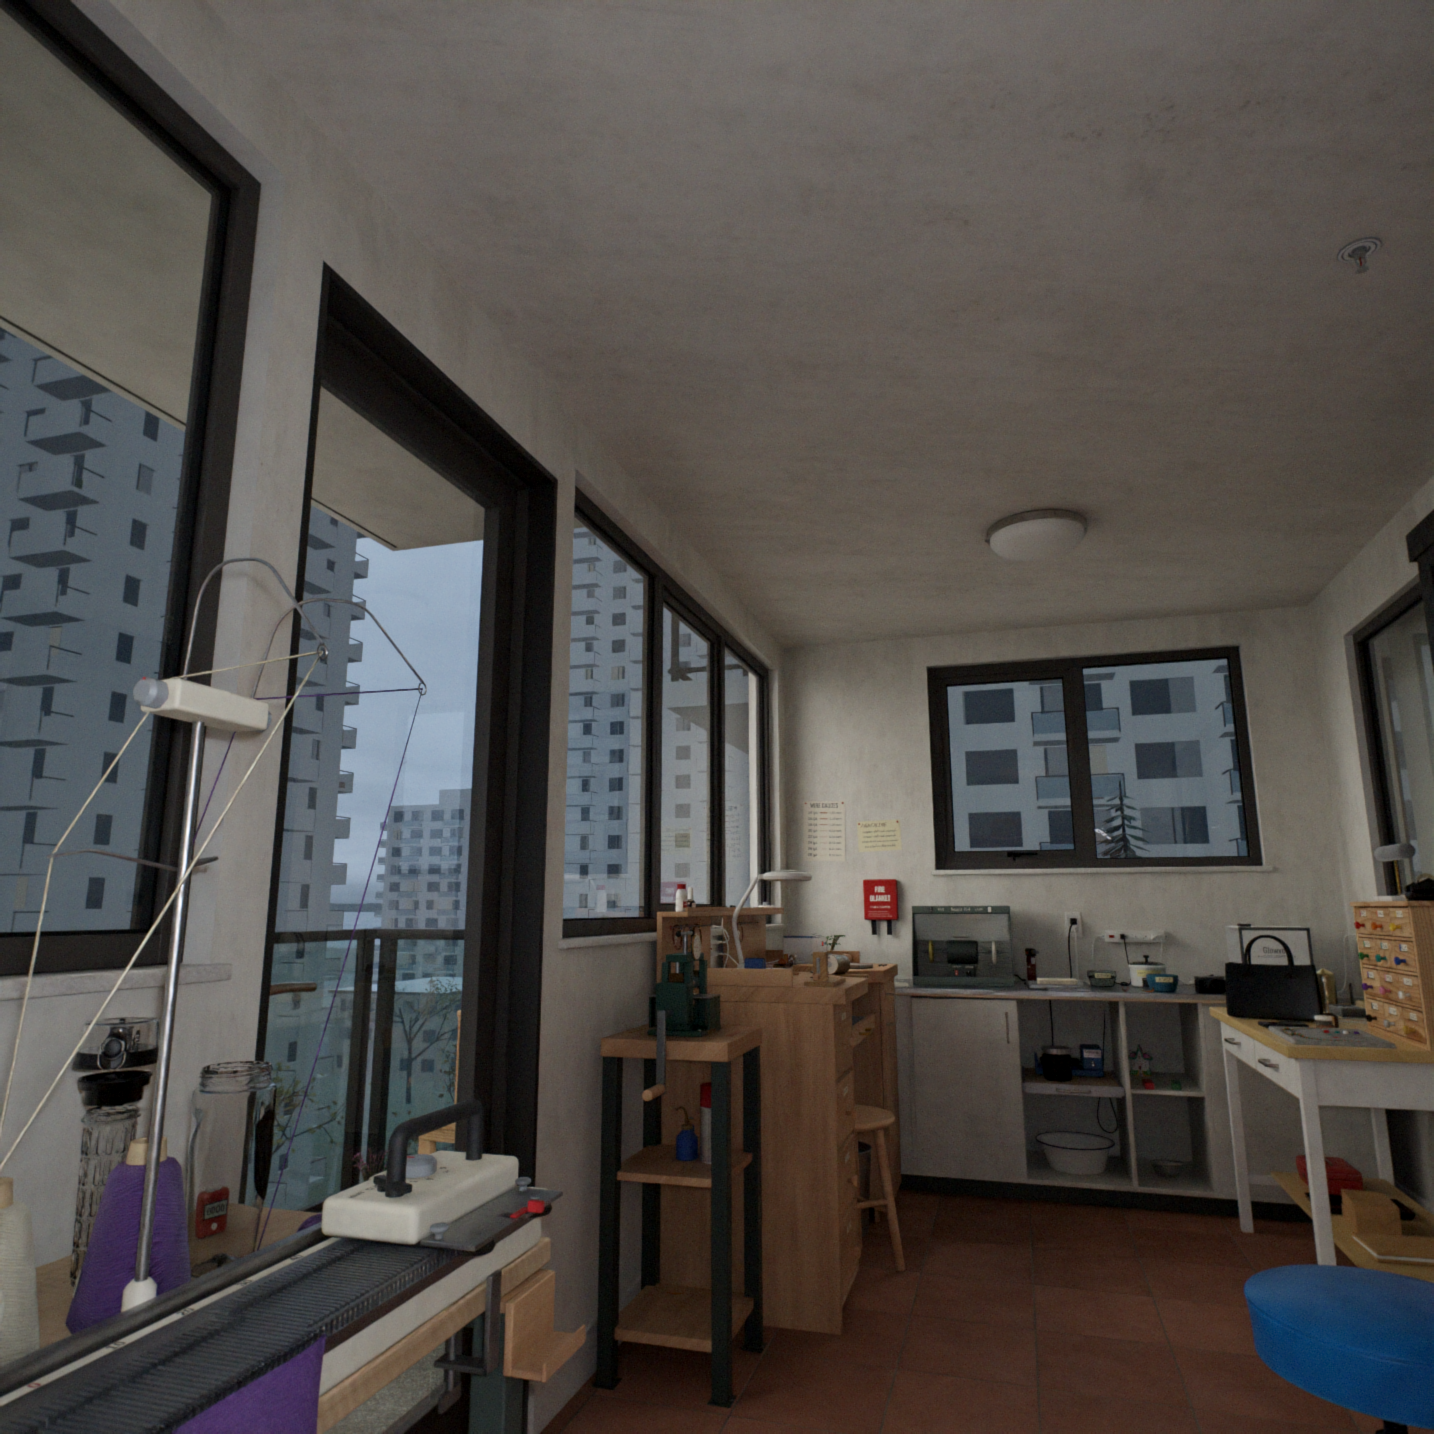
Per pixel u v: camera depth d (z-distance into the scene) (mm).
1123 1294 2844
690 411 2606
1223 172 1763
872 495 3138
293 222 1582
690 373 2421
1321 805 4137
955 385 2479
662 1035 2388
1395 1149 3645
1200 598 4191
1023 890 4425
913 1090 3923
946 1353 2469
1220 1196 3548
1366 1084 2526
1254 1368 2387
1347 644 3861
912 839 4613
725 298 2124
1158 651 4485
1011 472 2975
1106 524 3380
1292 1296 1321
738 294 2110
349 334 1816
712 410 2601
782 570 3834
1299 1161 3284
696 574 3600
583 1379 2312
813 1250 2633
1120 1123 3992
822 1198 2651
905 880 4588
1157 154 1721
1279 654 4292
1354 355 2348
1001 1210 3633
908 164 1742
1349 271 2038
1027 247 1962
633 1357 2449
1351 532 3457
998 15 1452
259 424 1488
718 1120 2333
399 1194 964
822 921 4667
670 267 2021
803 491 3107
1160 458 2884
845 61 1530
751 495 3137
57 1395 659
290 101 1592
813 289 2093
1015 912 4418
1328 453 2855
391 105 1613
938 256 1988
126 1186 877
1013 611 4370
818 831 4752
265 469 1489
